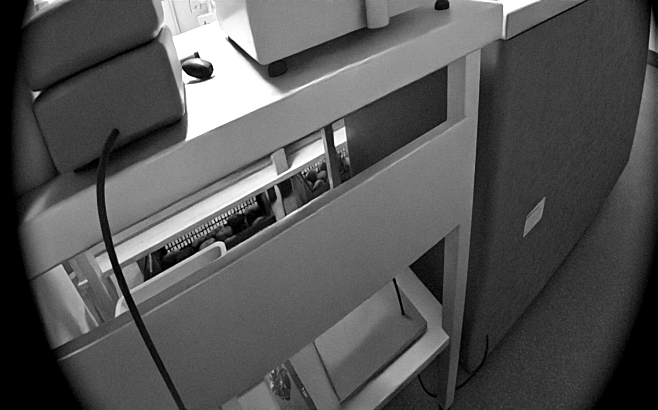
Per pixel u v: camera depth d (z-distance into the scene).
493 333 0.789
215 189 1.158
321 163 1.841
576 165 0.779
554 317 0.935
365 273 0.410
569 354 0.830
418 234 0.447
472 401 0.816
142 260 1.446
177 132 0.250
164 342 0.283
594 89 0.711
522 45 0.470
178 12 5.777
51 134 0.203
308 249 0.345
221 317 0.310
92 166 0.233
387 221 0.403
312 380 0.643
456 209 0.483
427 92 0.645
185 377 0.307
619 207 1.191
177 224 1.030
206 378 0.322
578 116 0.690
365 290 0.420
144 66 0.228
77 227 0.206
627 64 0.853
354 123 1.024
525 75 0.499
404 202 0.410
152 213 0.234
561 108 0.619
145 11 0.219
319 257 0.358
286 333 0.365
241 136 0.256
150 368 0.282
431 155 0.411
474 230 0.629
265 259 0.318
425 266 0.862
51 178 0.233
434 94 0.626
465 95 0.430
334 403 0.599
